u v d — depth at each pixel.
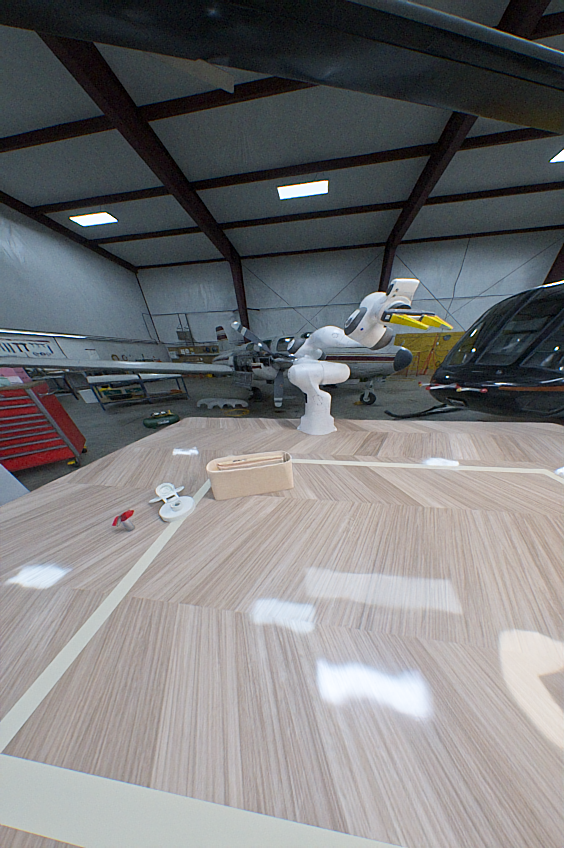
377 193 5.412
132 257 8.263
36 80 3.244
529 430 0.854
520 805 0.150
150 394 4.881
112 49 2.943
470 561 0.326
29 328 5.894
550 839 0.139
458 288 7.938
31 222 5.855
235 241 7.320
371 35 0.699
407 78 0.838
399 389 5.921
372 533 0.381
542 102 1.008
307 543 0.364
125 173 4.771
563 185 5.169
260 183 5.078
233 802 0.153
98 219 5.682
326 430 0.862
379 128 3.947
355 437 0.825
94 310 7.569
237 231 6.803
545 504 0.442
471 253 7.379
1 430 1.590
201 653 0.231
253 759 0.169
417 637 0.240
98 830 0.145
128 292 8.857
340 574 0.311
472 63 0.816
